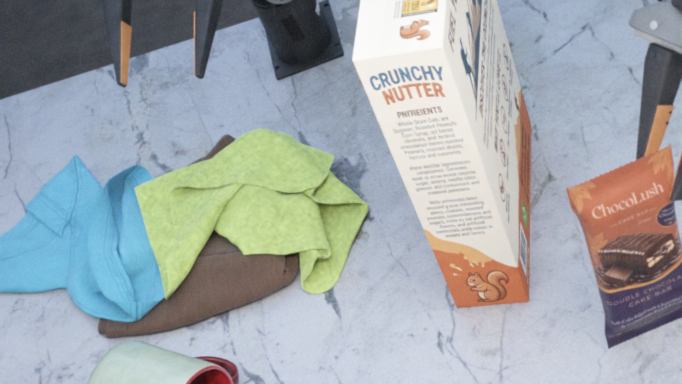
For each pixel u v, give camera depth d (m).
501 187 0.930
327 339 1.040
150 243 1.137
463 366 0.980
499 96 0.967
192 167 1.179
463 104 0.821
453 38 0.813
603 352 0.948
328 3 1.320
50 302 1.172
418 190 0.896
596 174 1.061
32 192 1.282
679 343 0.933
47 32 2.910
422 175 0.882
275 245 1.080
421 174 0.881
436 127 0.839
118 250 1.141
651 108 0.825
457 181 0.883
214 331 1.085
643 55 1.133
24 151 1.330
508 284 0.981
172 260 1.090
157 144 1.268
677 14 0.795
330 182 1.127
